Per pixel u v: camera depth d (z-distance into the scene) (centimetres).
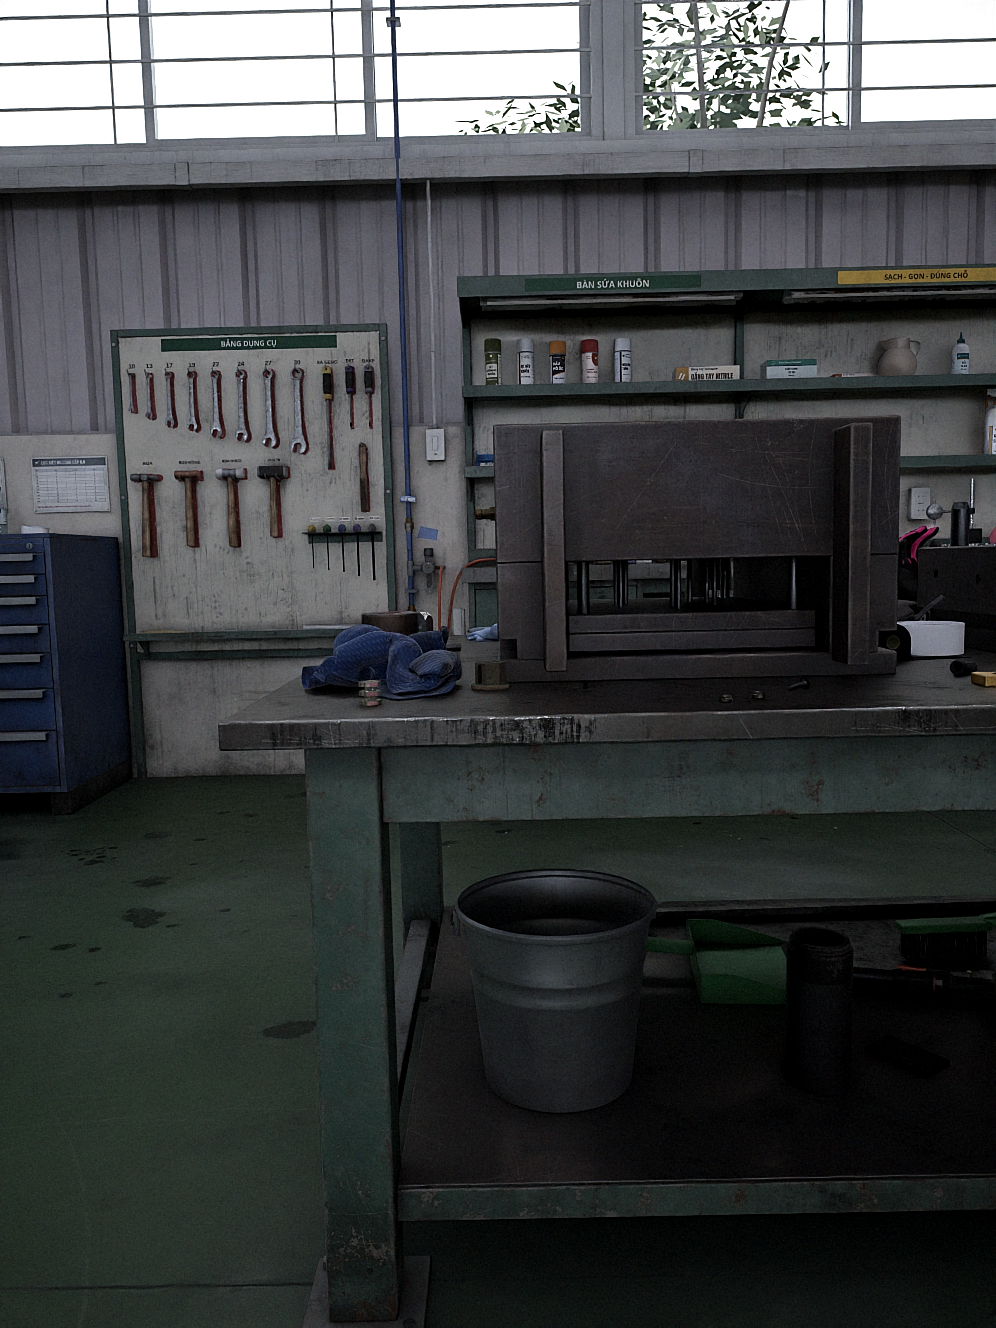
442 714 100.2
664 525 122.2
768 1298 116.7
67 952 227.1
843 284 347.5
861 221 406.9
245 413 395.9
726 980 156.7
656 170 384.4
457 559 405.1
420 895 198.2
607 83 390.6
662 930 188.5
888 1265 121.7
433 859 197.5
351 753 105.9
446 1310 116.0
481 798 107.9
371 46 393.0
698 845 299.8
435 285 409.9
